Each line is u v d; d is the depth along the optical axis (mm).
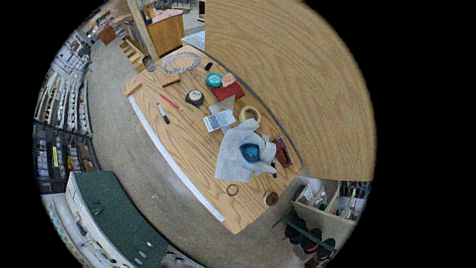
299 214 1192
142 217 1207
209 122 531
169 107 571
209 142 548
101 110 1531
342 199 1076
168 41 1262
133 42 1338
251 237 1261
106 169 1389
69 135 842
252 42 321
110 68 1695
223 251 1225
